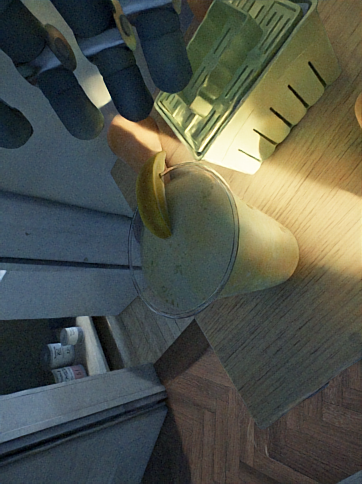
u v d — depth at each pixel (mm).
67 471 1236
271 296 267
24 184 459
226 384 1342
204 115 244
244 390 273
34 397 1218
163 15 92
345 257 229
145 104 117
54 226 502
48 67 102
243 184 304
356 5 249
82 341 1940
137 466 1546
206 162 344
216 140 232
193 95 260
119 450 1419
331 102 253
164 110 279
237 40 213
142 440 1494
